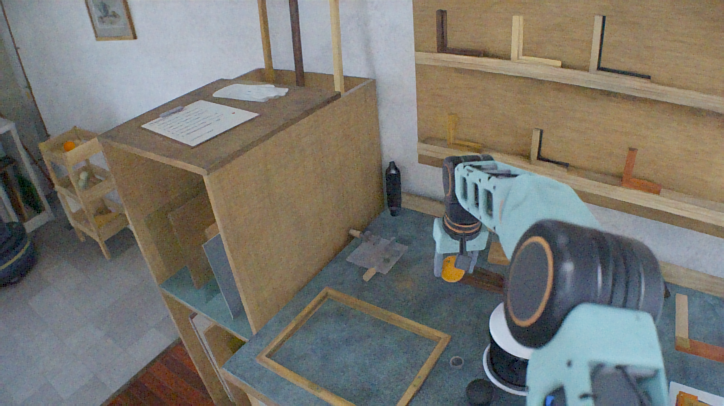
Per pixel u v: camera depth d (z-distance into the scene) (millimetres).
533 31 1026
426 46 1207
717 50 806
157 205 1361
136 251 2915
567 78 971
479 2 1062
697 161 944
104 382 2011
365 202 1475
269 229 1113
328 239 1346
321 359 1026
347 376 980
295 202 1173
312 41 1432
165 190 1374
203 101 1259
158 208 1366
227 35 1629
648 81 892
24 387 1976
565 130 1107
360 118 1330
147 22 1863
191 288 1412
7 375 2040
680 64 868
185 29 1744
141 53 2007
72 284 2662
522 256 367
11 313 2452
